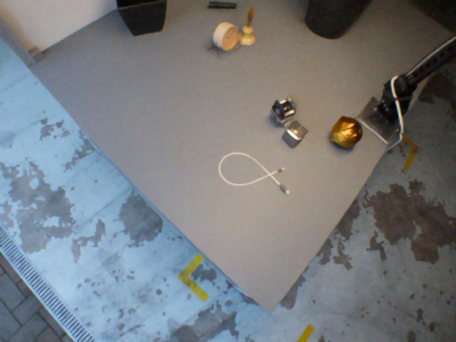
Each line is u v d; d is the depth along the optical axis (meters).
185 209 0.784
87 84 0.909
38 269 1.365
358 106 1.026
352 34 1.204
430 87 2.352
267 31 1.126
